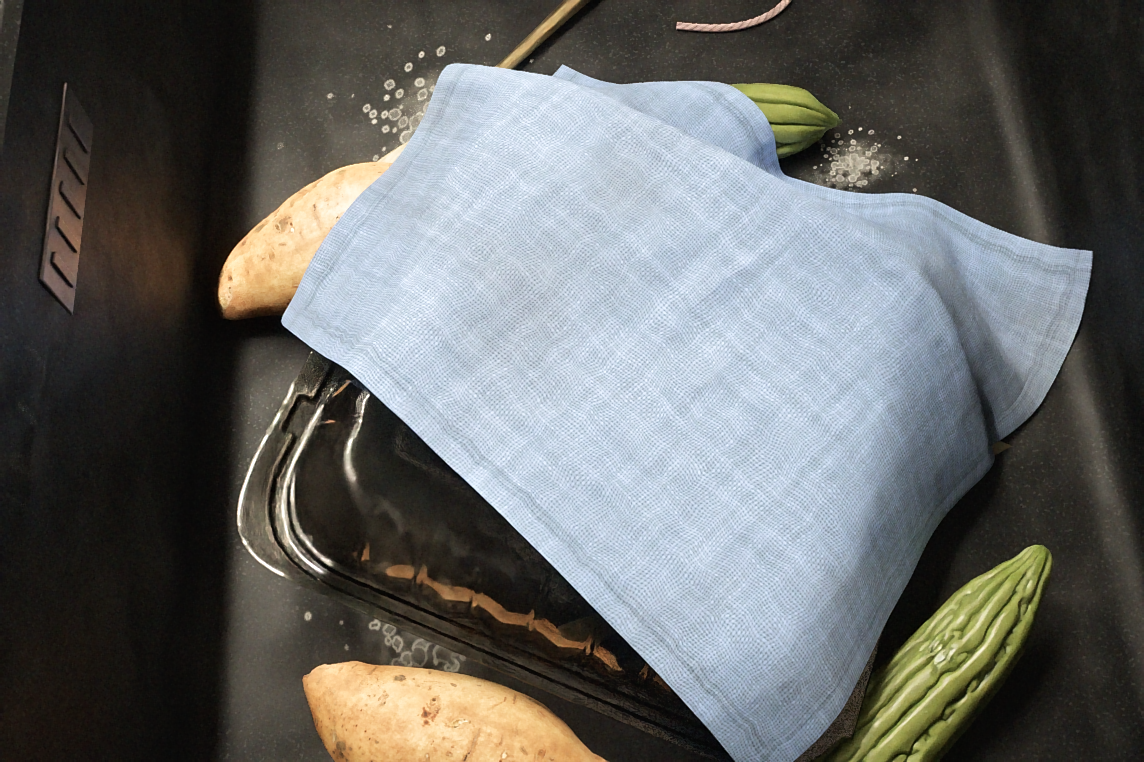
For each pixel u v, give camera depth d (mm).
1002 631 425
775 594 393
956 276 484
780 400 423
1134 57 468
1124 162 479
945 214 536
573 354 425
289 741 451
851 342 430
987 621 426
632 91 522
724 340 431
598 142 453
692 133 523
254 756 448
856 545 407
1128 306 482
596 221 438
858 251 438
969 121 562
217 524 480
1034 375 506
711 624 388
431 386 415
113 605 389
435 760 399
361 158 556
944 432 446
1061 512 485
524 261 432
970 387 454
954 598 440
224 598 469
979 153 555
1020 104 558
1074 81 517
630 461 411
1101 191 498
